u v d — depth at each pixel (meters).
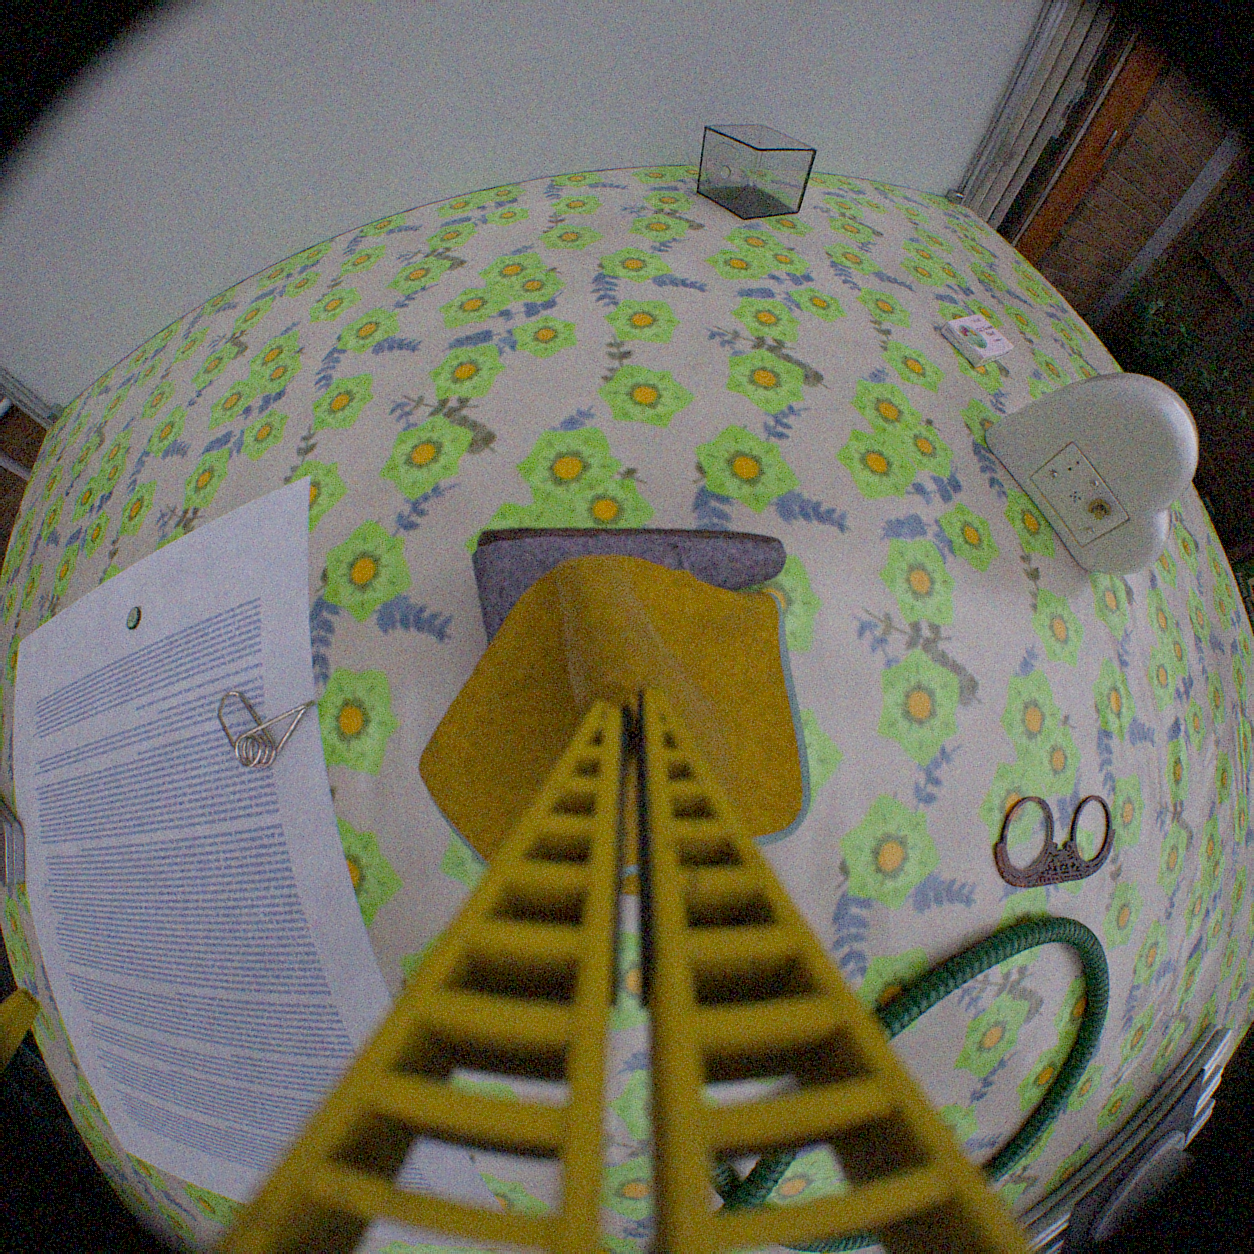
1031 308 0.330
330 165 0.254
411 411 0.248
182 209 0.204
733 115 0.313
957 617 0.217
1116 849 0.175
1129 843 0.175
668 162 0.366
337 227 0.322
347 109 0.208
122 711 0.186
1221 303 0.582
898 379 0.268
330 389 0.256
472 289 0.286
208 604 0.209
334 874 0.172
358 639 0.207
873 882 0.178
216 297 0.313
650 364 0.261
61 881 0.142
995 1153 0.112
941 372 0.275
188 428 0.252
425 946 0.166
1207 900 0.151
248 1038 0.136
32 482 0.248
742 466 0.239
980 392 0.273
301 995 0.150
